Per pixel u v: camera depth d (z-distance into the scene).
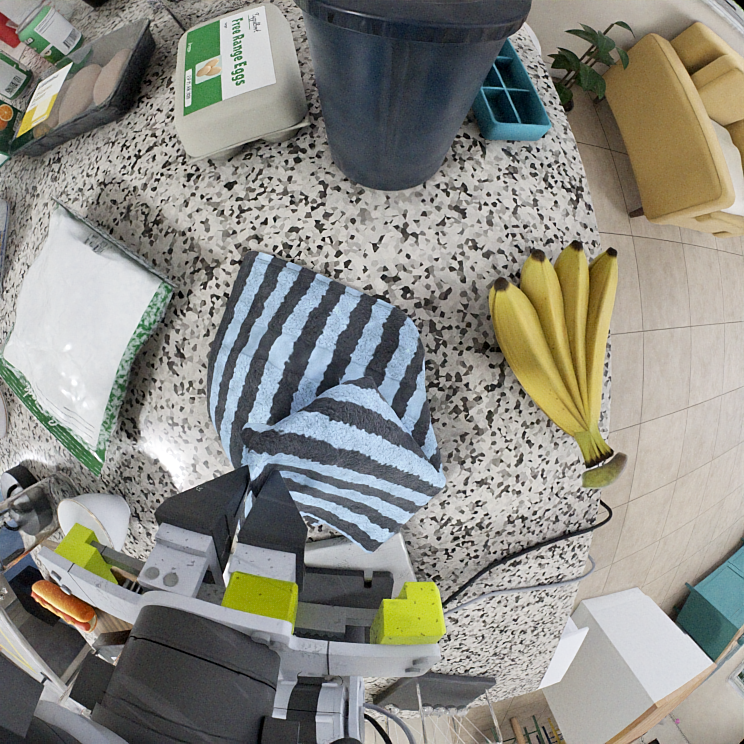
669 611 1.545
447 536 0.287
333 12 0.068
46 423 0.221
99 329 0.207
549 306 0.206
